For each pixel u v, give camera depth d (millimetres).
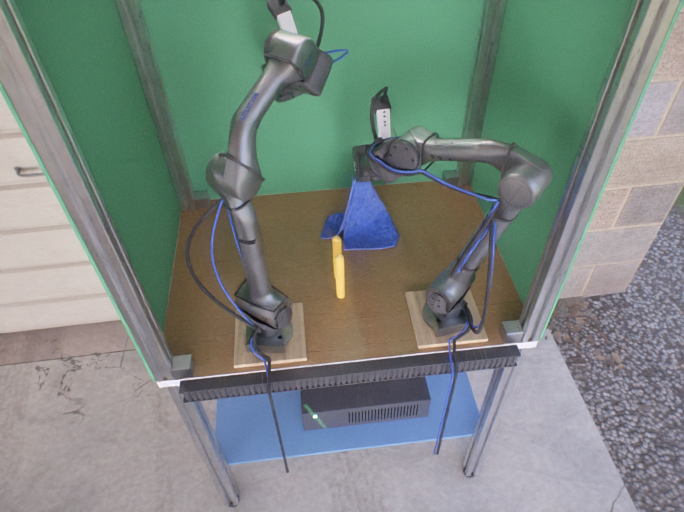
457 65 1369
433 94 1420
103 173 972
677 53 1540
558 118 1034
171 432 1929
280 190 1590
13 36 626
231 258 1417
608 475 1803
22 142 1630
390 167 1030
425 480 1799
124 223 1058
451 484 1789
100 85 1000
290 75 880
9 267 1996
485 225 924
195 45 1257
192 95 1344
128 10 1156
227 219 1523
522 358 1290
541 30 1070
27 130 711
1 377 2097
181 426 1944
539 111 1111
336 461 1847
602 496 1757
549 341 2174
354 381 1201
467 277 1122
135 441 1908
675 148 1795
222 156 863
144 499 1771
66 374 2101
